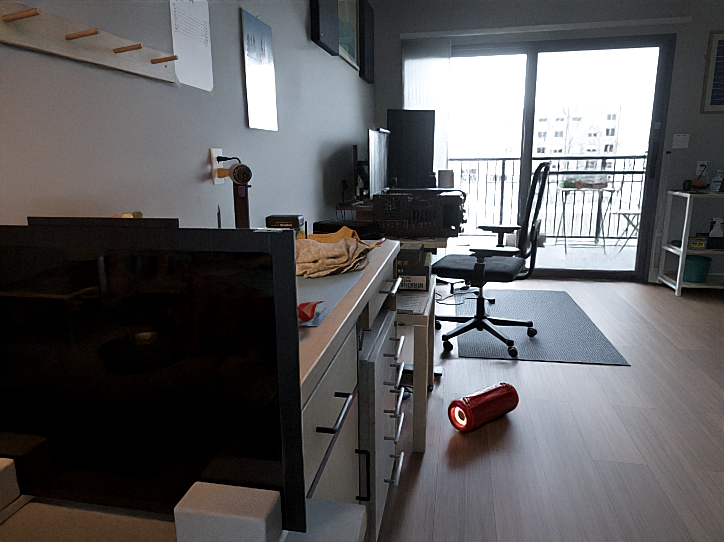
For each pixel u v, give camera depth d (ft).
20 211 2.908
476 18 13.650
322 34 8.406
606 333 10.335
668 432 6.685
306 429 2.622
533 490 5.577
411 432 6.769
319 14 8.215
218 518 1.458
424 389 6.095
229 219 5.565
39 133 3.023
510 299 12.767
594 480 5.732
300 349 2.423
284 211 7.313
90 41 3.343
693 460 6.076
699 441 6.469
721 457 6.127
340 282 3.653
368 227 7.534
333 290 3.440
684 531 4.948
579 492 5.534
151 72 4.008
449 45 13.747
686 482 5.676
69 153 3.260
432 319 7.809
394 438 4.808
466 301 12.625
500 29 13.312
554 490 5.572
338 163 10.471
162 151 4.276
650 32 12.944
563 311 11.744
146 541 1.617
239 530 1.452
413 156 13.158
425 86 13.956
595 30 13.171
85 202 3.412
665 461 6.064
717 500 5.378
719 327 10.593
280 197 7.133
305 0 7.987
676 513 5.194
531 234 8.825
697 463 6.016
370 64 12.840
